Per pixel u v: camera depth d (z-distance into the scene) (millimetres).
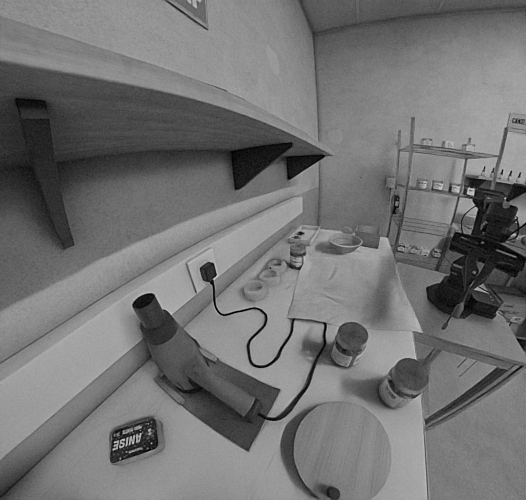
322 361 336
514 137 662
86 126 101
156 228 340
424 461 139
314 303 498
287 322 447
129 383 278
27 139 55
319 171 1575
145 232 318
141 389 271
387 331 379
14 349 121
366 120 1178
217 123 202
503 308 837
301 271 643
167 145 269
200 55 298
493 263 206
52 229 166
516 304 774
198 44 280
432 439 559
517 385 597
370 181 1406
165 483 140
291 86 783
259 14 410
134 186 277
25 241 135
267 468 169
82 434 168
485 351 315
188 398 265
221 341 399
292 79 778
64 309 188
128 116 114
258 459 181
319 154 764
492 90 613
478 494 298
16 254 127
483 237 232
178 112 139
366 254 749
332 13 720
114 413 216
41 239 153
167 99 107
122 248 278
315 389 283
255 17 399
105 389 241
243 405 223
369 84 1017
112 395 246
